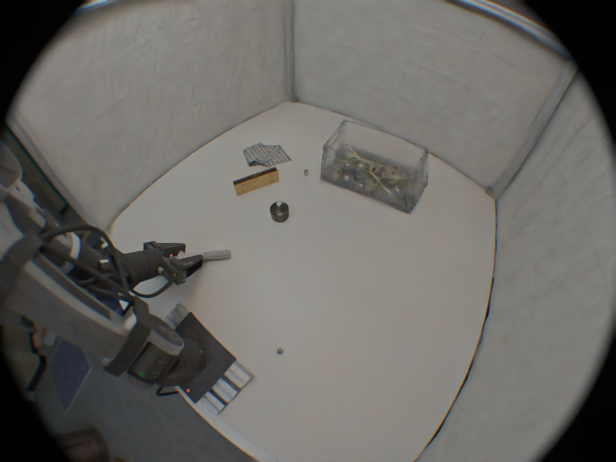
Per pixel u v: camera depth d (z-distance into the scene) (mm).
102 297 211
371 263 440
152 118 452
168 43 311
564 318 110
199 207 522
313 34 565
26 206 60
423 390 289
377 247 462
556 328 118
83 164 318
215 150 668
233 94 651
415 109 603
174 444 661
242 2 351
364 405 285
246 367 325
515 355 187
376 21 399
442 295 395
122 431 584
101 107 278
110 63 212
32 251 55
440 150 657
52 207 1421
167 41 302
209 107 613
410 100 585
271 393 300
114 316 146
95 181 384
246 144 680
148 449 569
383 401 286
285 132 721
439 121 572
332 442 245
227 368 292
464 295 391
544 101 201
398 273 427
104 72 216
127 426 629
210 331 357
